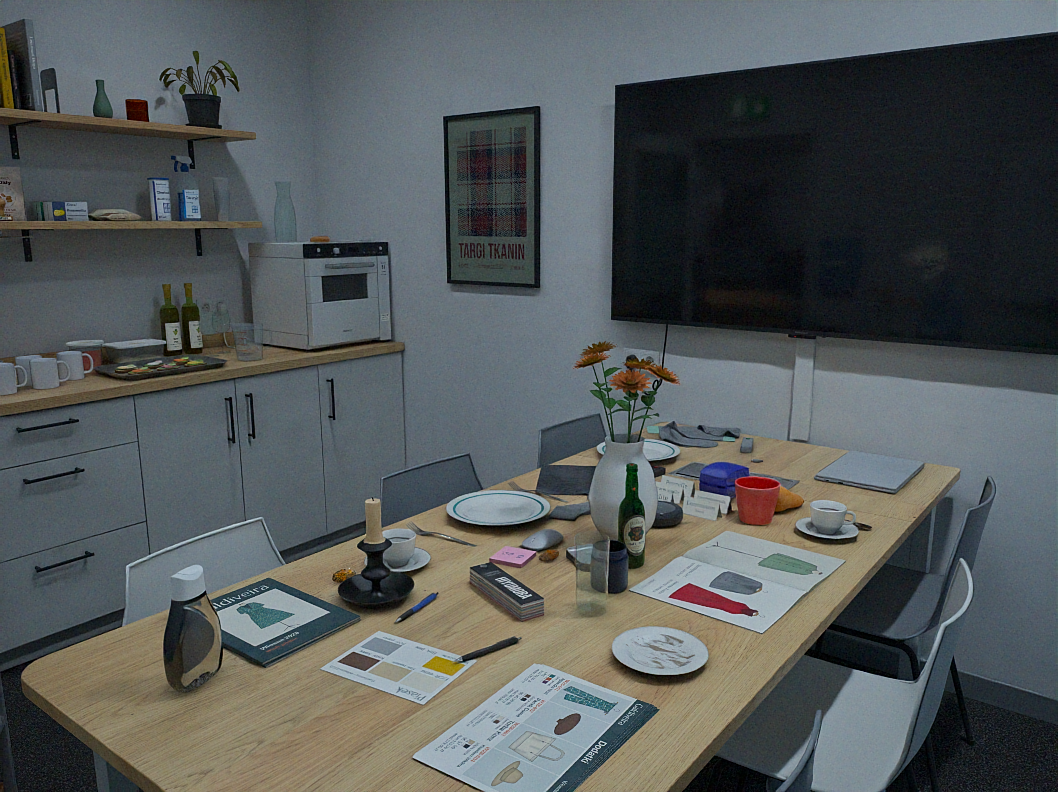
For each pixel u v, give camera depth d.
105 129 3.168
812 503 1.949
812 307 2.634
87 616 2.885
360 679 1.323
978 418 2.450
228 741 1.168
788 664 1.391
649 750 1.145
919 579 2.343
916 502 2.159
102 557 2.901
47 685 1.311
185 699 1.271
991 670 2.542
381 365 3.824
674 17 2.824
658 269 2.948
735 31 2.704
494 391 3.605
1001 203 2.270
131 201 3.405
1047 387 2.329
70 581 2.824
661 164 2.874
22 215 2.996
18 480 2.654
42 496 2.718
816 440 2.762
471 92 3.414
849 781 1.502
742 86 2.656
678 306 2.923
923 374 2.523
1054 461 2.348
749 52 2.688
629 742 1.163
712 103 2.726
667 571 1.722
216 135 3.396
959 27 2.317
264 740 1.170
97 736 1.180
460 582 1.684
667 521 1.972
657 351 3.066
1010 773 2.233
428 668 1.355
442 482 2.355
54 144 3.150
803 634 1.467
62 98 3.152
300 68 3.960
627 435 1.898
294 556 3.651
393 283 3.883
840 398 2.690
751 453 2.624
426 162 3.631
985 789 2.170
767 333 2.805
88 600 2.881
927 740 2.024
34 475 2.691
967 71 2.268
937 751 2.327
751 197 2.697
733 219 2.747
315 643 1.440
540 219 3.305
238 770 1.105
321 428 3.595
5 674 2.740
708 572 1.709
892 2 2.410
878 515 2.064
